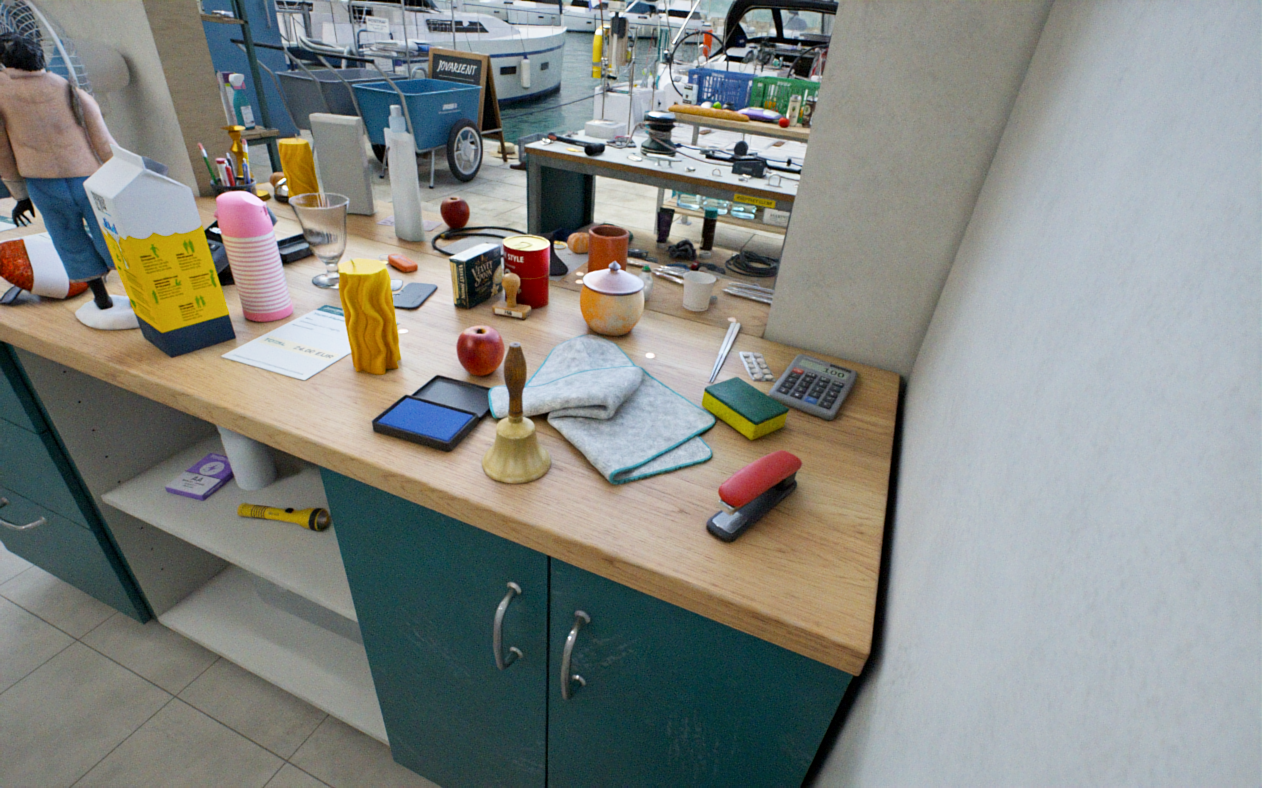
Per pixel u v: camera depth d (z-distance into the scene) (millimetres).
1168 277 255
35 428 1095
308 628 1410
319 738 1323
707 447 794
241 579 1507
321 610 1453
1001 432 419
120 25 1322
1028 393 388
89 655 1434
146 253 797
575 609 727
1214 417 197
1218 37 276
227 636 1376
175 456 1322
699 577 615
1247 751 147
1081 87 486
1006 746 271
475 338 862
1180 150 279
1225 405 194
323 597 1055
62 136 796
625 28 7486
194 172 1457
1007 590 324
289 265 1181
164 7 1307
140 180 766
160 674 1411
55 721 1305
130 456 1242
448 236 1378
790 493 737
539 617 764
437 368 909
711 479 747
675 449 784
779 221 4030
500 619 731
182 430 1329
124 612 1409
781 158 7512
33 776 1215
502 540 717
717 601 604
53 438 1126
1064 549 274
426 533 771
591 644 749
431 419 776
